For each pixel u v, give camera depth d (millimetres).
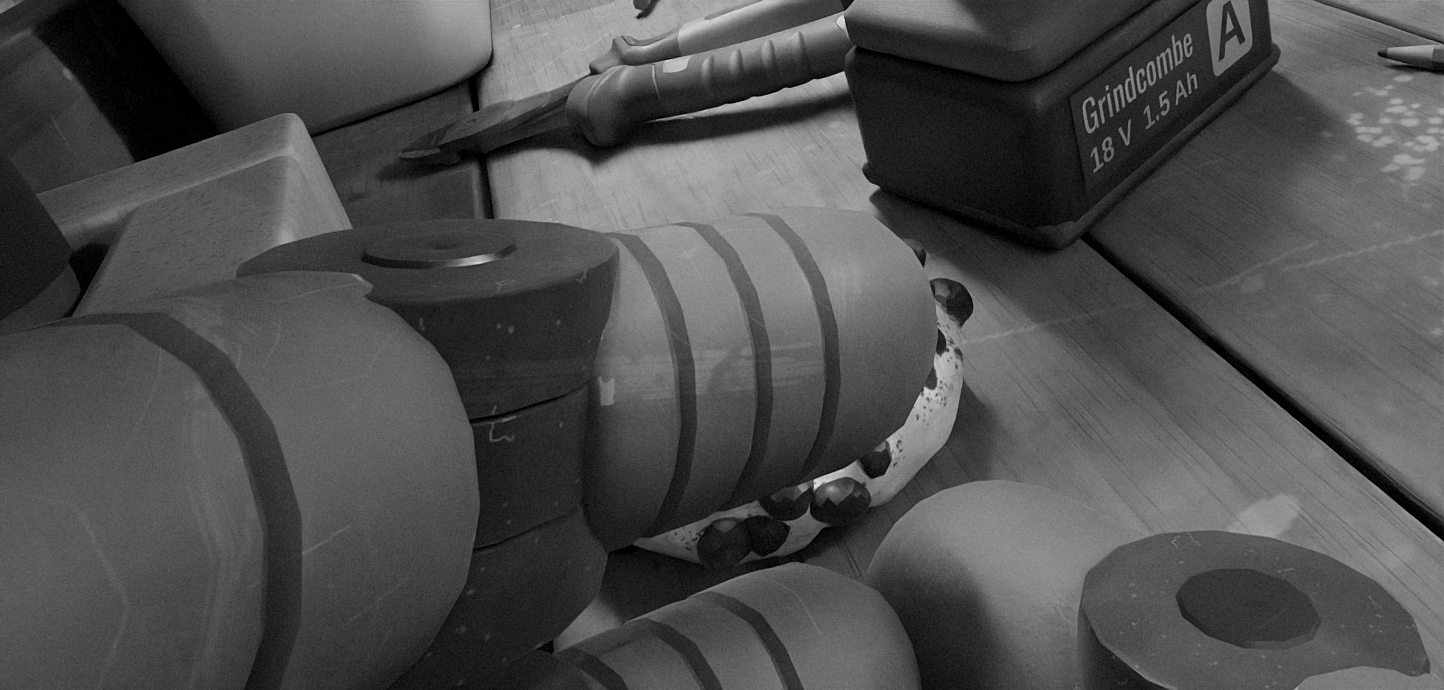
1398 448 190
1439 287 226
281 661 56
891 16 270
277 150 148
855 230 102
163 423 55
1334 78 316
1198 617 96
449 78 444
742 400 86
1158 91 276
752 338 89
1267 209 262
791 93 380
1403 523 176
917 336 101
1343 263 239
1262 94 315
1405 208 253
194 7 393
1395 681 88
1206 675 89
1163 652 92
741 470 88
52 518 50
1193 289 240
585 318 78
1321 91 311
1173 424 205
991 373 227
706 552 179
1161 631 95
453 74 445
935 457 208
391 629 62
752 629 99
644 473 80
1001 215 264
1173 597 100
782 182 321
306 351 62
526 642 74
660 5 502
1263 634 94
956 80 259
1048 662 100
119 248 128
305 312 65
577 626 187
